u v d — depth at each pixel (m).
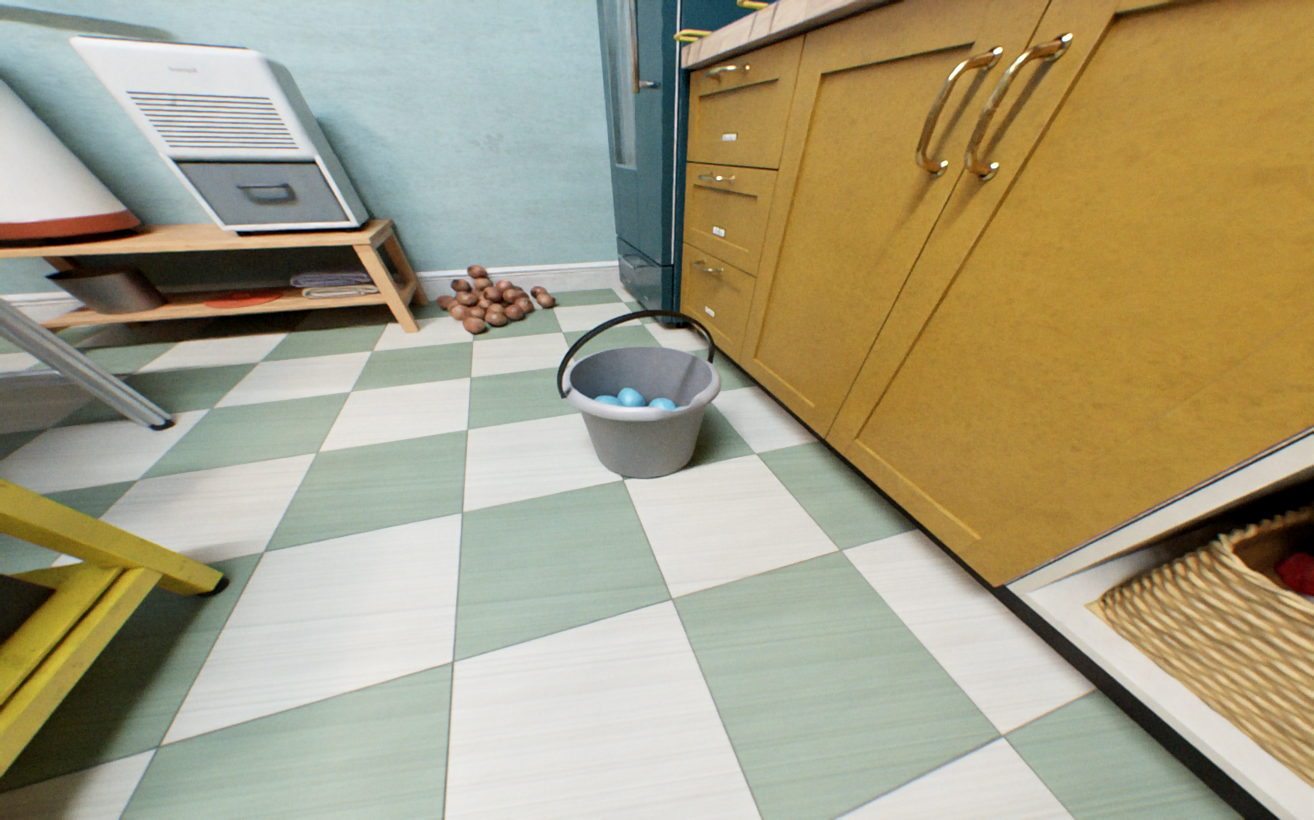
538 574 0.636
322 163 1.089
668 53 0.883
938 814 0.413
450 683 0.506
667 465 0.793
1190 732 0.396
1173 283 0.320
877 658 0.539
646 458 0.751
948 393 0.530
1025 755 0.455
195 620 0.567
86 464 0.832
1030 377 0.434
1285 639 0.348
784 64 0.635
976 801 0.422
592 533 0.705
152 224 1.296
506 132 1.385
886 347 0.595
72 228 1.009
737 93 0.779
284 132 1.020
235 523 0.711
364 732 0.463
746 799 0.420
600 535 0.702
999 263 0.433
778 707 0.490
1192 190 0.299
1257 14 0.257
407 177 1.397
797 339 0.810
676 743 0.459
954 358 0.509
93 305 1.169
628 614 0.584
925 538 0.709
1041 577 0.492
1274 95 0.259
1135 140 0.319
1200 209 0.298
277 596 0.599
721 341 1.135
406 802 0.414
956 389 0.518
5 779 0.424
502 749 0.451
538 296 1.633
